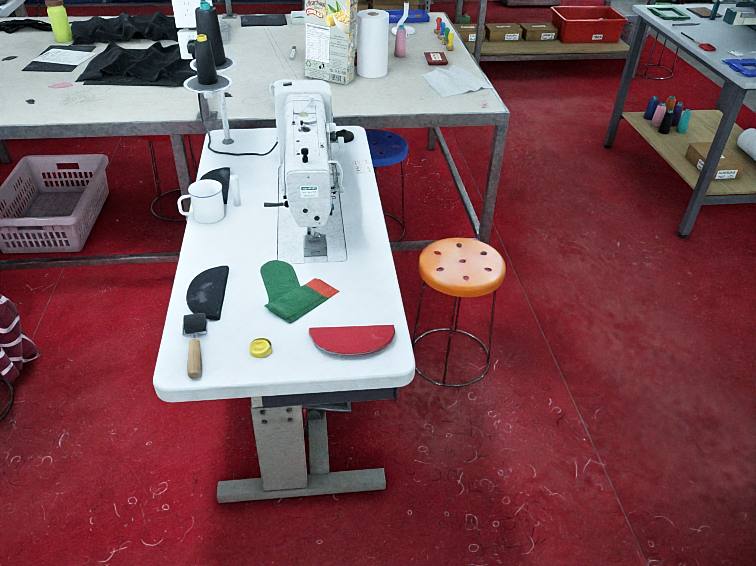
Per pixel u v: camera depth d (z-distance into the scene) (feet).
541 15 19.266
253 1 19.820
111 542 6.016
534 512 6.347
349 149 6.953
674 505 6.438
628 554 6.026
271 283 5.109
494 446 6.957
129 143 12.295
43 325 8.300
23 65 8.576
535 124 13.315
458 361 7.945
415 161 11.961
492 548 6.045
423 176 11.527
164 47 9.099
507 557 5.979
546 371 7.842
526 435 7.081
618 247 9.921
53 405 7.277
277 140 7.085
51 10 9.016
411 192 11.085
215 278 5.089
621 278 9.314
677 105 11.427
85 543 6.003
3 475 6.554
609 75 15.555
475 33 15.196
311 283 5.121
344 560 5.925
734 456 6.916
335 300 4.984
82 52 8.968
